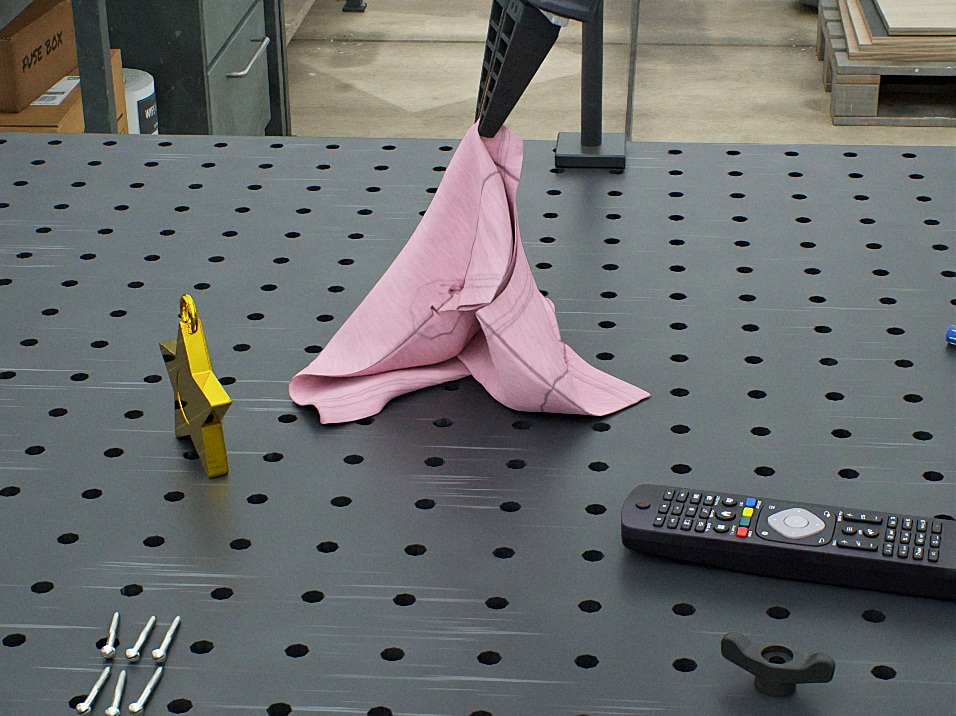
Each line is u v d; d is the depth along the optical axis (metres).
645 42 5.061
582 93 1.638
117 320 1.374
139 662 0.992
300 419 1.233
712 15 5.282
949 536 1.050
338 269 1.451
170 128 3.577
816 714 0.944
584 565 1.070
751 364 1.295
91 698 0.956
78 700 0.968
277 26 4.091
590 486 1.150
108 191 1.607
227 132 3.720
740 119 4.493
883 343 1.322
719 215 1.539
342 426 1.223
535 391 1.203
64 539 1.111
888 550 1.036
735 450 1.187
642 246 1.483
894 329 1.346
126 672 0.981
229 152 1.689
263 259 1.471
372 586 1.054
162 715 0.951
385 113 4.569
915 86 4.642
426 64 4.914
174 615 1.031
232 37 3.763
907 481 1.150
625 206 1.559
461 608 1.033
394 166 1.651
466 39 5.109
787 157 1.658
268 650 1.000
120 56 3.308
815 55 4.936
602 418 1.228
